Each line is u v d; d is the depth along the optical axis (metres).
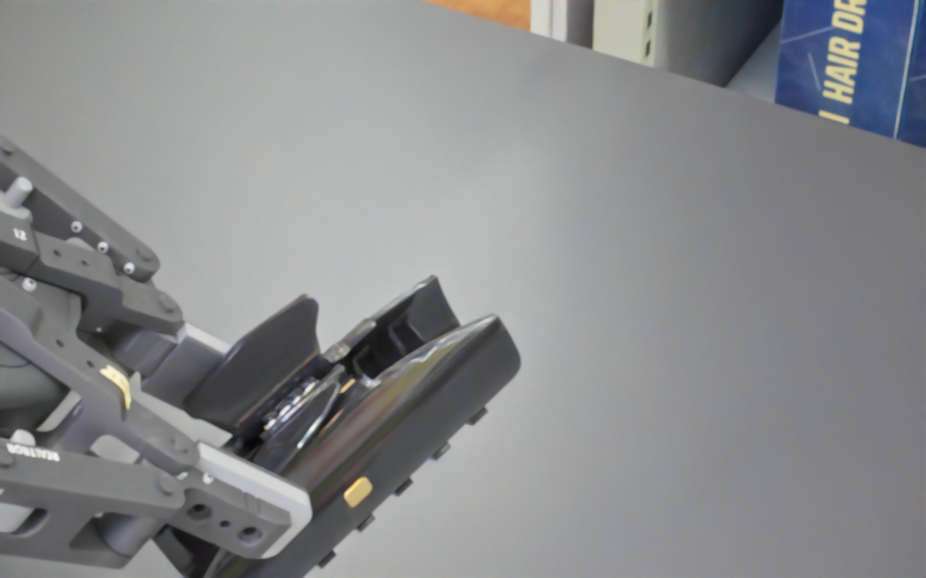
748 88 1.551
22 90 0.870
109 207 0.797
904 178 0.809
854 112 1.320
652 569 0.634
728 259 0.766
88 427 0.427
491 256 0.768
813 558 0.637
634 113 0.849
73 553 0.413
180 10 0.925
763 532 0.647
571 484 0.666
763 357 0.718
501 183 0.808
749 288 0.751
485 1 2.678
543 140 0.833
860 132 0.837
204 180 0.812
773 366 0.714
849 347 0.722
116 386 0.426
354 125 0.844
